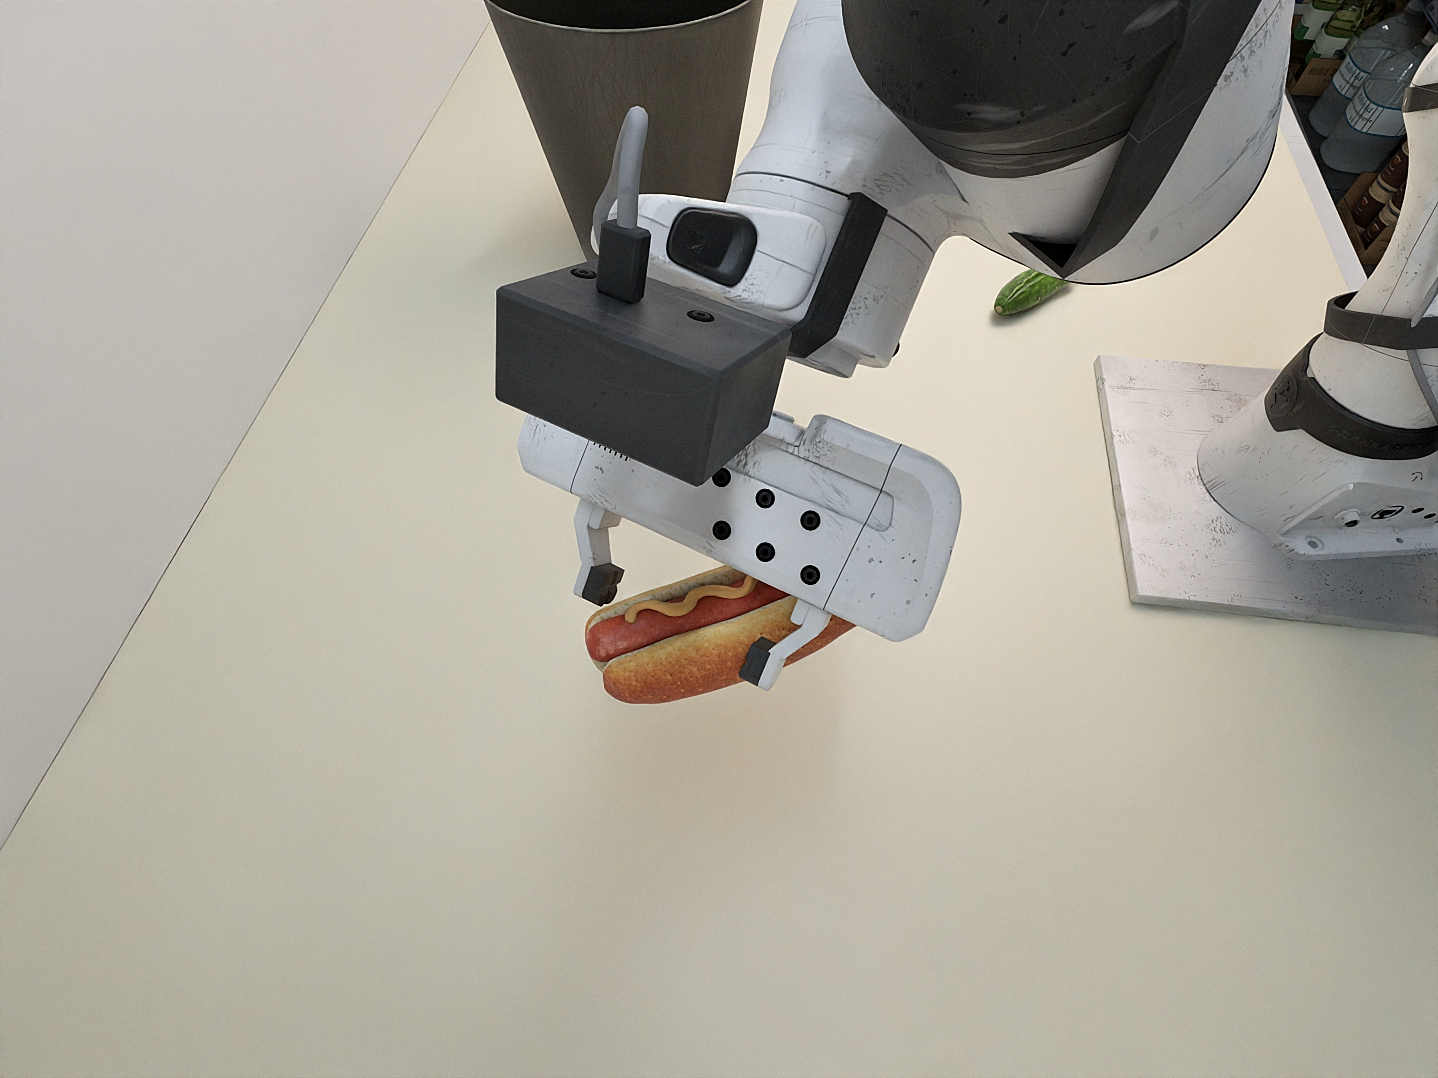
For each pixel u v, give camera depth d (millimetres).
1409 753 599
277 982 532
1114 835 572
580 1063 504
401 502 743
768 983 526
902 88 179
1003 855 566
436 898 558
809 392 807
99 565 639
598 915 550
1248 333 840
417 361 842
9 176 535
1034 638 656
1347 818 575
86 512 621
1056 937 538
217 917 554
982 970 528
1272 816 577
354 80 905
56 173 567
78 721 634
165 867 573
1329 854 562
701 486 313
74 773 611
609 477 326
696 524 315
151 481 681
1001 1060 501
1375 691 626
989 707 625
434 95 1090
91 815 594
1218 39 154
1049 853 566
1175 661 643
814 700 631
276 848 578
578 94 679
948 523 278
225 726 629
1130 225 219
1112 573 688
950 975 527
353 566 707
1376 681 631
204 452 739
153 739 624
